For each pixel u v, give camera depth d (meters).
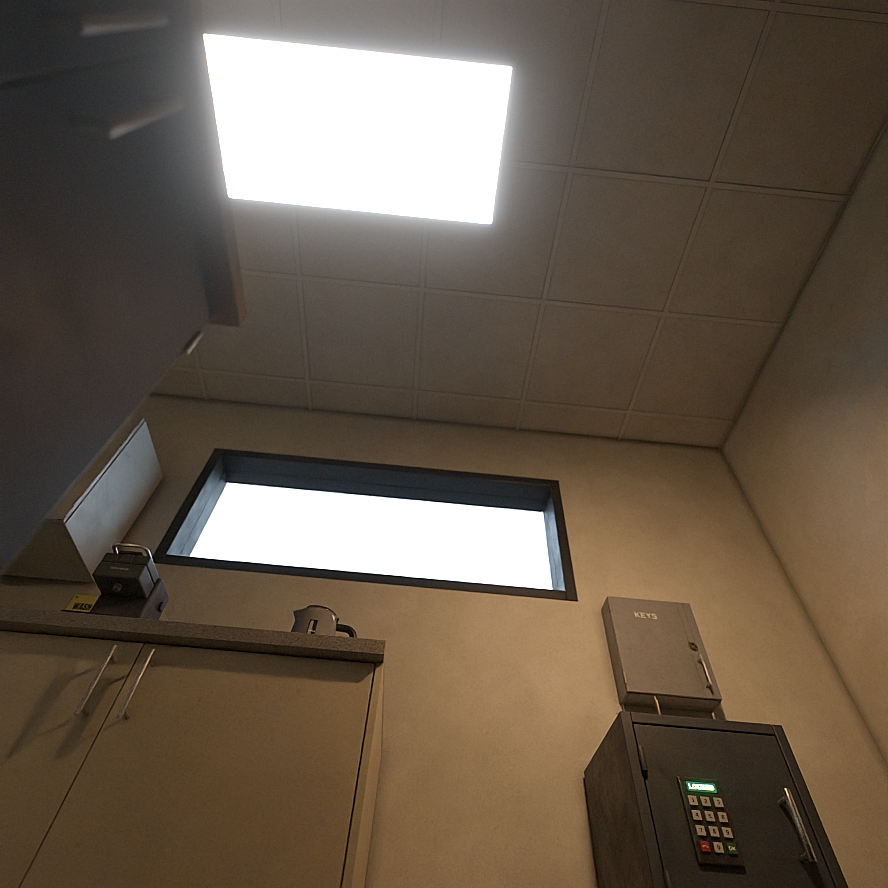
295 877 1.082
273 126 2.282
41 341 0.474
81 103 0.495
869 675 2.046
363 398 3.159
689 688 1.986
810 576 2.408
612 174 2.369
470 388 3.084
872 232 2.239
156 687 1.341
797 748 1.954
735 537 2.724
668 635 2.148
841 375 2.337
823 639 2.296
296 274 2.714
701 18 2.034
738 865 1.290
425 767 1.805
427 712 1.942
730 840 1.327
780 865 1.305
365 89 2.186
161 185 0.641
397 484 2.941
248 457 2.871
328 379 3.090
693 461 3.160
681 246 2.548
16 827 1.106
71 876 1.055
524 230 2.536
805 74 2.124
